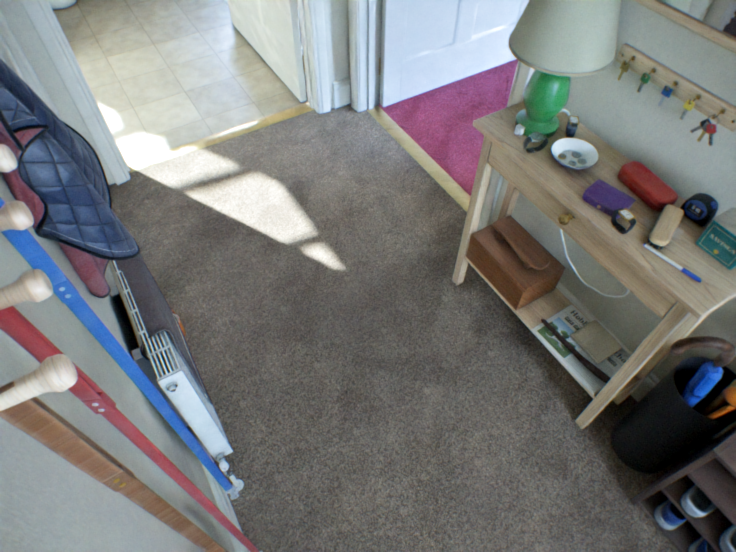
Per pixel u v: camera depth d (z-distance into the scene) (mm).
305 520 1620
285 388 1890
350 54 2681
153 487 852
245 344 2001
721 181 1278
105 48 3304
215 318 2073
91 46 3318
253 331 2036
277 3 2668
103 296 1101
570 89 1563
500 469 1716
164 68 3168
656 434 1525
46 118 901
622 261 1316
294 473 1707
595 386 1669
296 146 2723
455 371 1932
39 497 446
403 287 2168
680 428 1437
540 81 1390
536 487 1682
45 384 326
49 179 885
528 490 1676
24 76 1931
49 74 2066
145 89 3033
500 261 1827
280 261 2251
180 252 2281
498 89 3042
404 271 2219
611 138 1507
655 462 1624
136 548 630
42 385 327
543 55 1257
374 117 2874
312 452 1748
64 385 331
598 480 1696
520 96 1731
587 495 1667
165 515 584
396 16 2540
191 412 1304
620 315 1776
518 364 1951
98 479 446
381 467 1719
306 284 2176
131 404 983
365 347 1994
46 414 354
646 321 1683
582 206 1339
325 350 1985
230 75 3125
